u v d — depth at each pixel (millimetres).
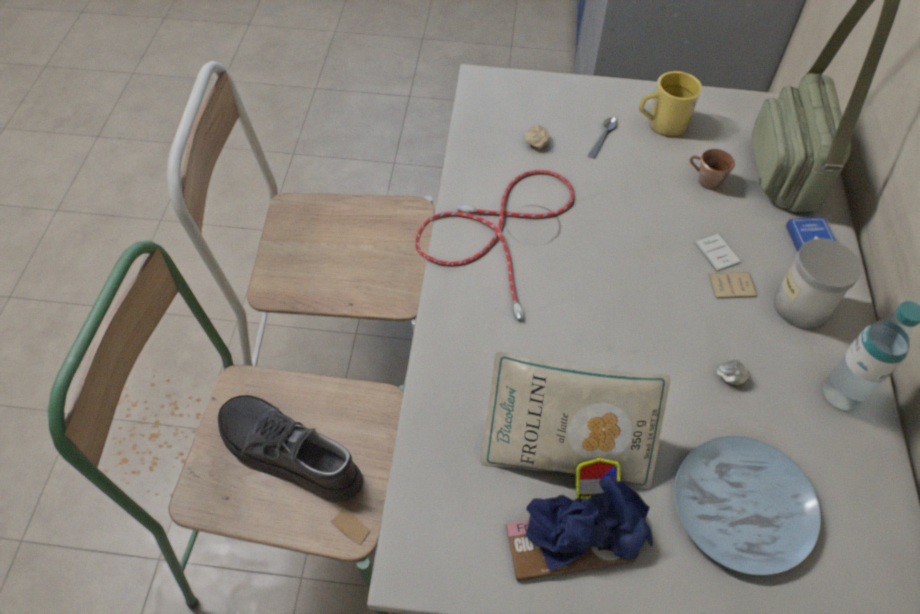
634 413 1041
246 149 2509
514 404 1056
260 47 2817
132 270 2215
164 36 2846
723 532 1044
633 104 1554
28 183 2405
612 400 1035
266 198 2387
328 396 1480
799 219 1358
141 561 1739
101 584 1707
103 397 1168
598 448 1044
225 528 1327
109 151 2493
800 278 1183
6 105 2614
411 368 1189
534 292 1277
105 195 2381
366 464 1401
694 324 1247
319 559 1752
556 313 1254
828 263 1173
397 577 1006
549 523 1039
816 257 1179
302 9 2957
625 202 1398
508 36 2884
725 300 1276
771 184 1360
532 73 1603
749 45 1873
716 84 1976
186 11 2938
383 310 1598
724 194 1415
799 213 1393
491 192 1405
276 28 2885
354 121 2596
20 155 2476
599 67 1976
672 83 1486
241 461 1399
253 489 1369
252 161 2478
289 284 1631
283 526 1332
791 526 1048
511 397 1057
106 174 2433
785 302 1235
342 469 1290
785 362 1209
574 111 1538
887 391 1182
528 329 1235
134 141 2522
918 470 1118
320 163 2478
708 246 1337
